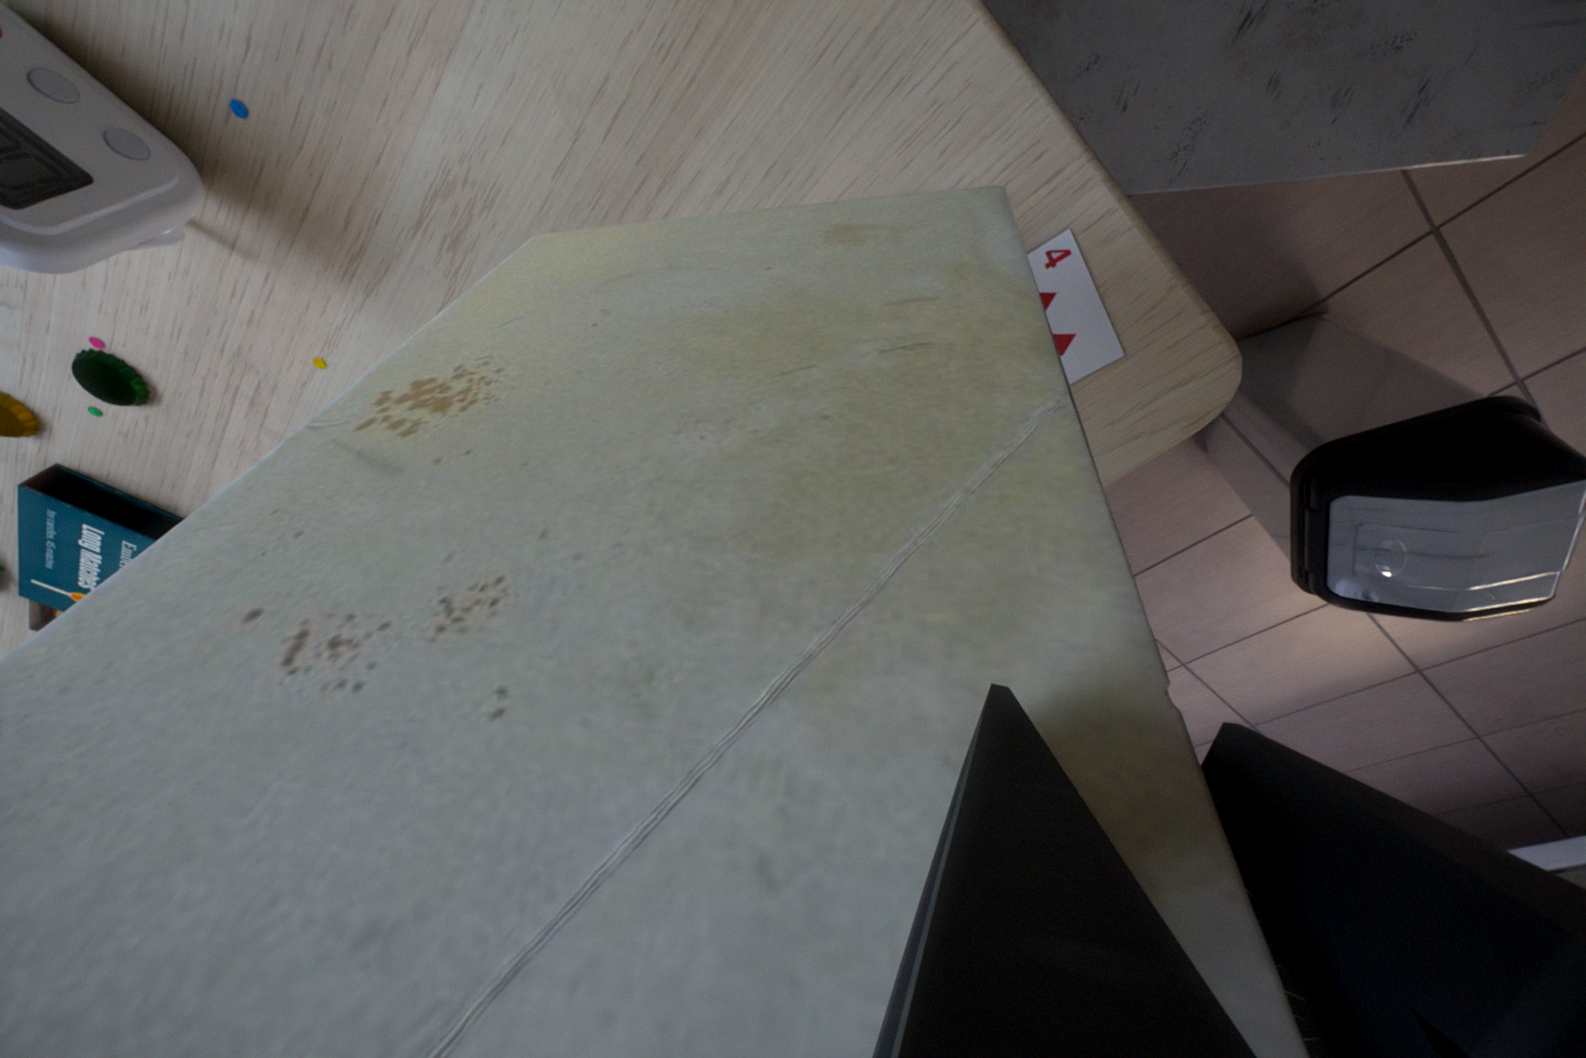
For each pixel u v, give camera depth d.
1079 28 0.320
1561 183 0.851
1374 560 0.792
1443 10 0.309
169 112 0.244
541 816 0.062
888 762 0.059
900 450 0.096
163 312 0.297
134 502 0.374
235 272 0.282
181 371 0.316
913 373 0.111
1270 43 0.319
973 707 0.062
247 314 0.294
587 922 0.054
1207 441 1.088
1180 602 1.363
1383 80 0.325
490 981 0.052
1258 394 0.898
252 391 0.320
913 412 0.103
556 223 0.257
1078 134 0.226
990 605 0.071
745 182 0.242
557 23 0.216
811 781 0.059
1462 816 1.768
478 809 0.063
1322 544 0.822
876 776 0.058
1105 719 0.058
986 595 0.072
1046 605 0.069
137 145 0.235
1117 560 0.072
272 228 0.268
